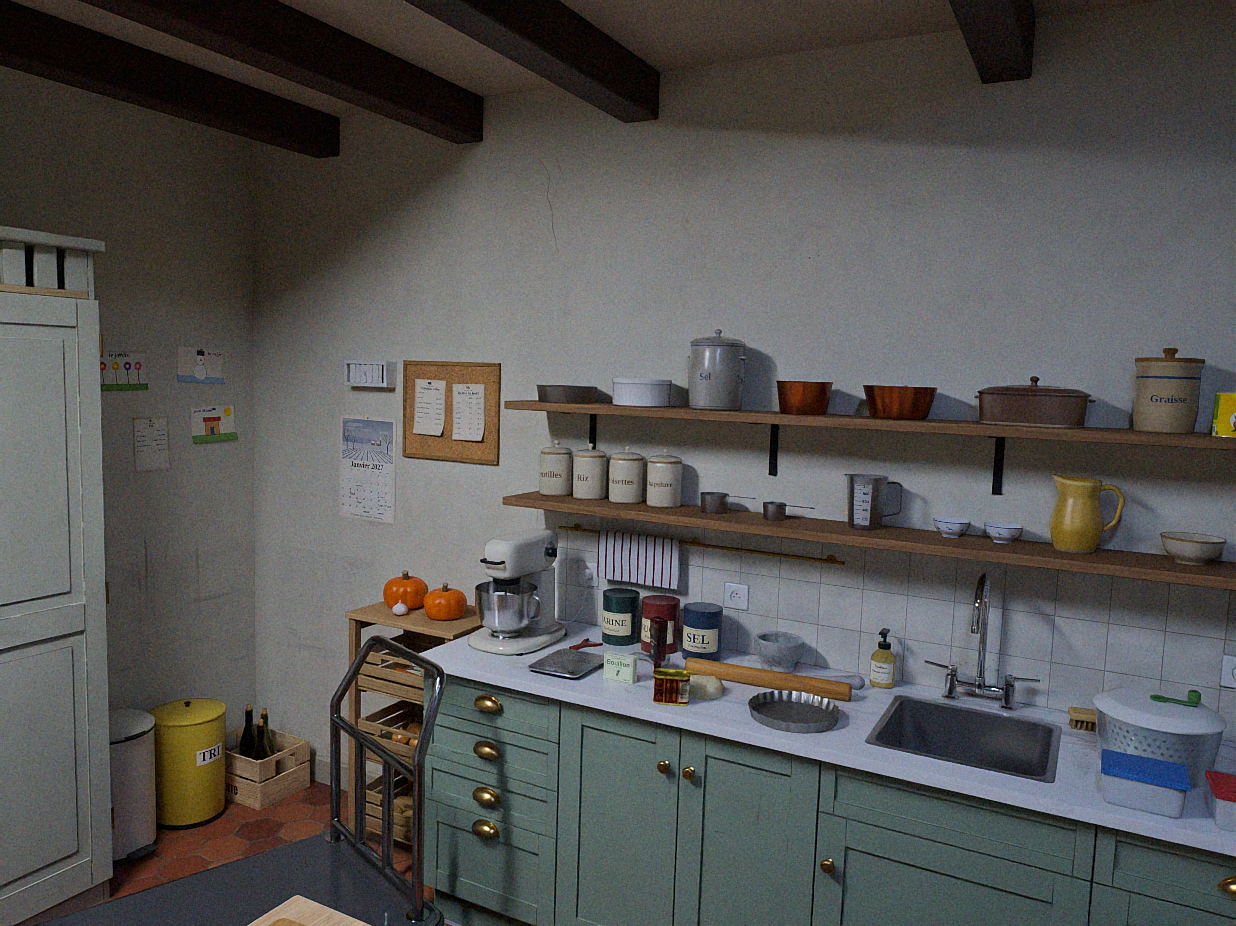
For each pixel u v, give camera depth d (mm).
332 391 3687
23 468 2625
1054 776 2051
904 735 2525
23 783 2693
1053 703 2484
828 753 2161
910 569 2640
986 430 2285
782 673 2563
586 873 2573
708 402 2697
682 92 2874
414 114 2928
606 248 3043
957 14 1998
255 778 3601
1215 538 2244
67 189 3155
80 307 2732
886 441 2652
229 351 3786
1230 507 2263
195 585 3727
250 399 3897
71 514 2763
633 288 3006
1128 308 2337
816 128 2682
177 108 2966
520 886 2689
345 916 1645
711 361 2680
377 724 3229
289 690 3936
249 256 3838
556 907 2622
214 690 3847
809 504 2775
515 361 3251
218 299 3721
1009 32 2090
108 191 3283
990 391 2361
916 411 2442
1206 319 2258
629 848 2499
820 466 2750
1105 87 2325
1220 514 2274
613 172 3010
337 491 3714
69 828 2827
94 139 3225
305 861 2714
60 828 2802
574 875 2583
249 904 2490
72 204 3174
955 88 2494
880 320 2635
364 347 3587
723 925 2379
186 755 3409
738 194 2811
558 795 2599
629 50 2722
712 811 2370
